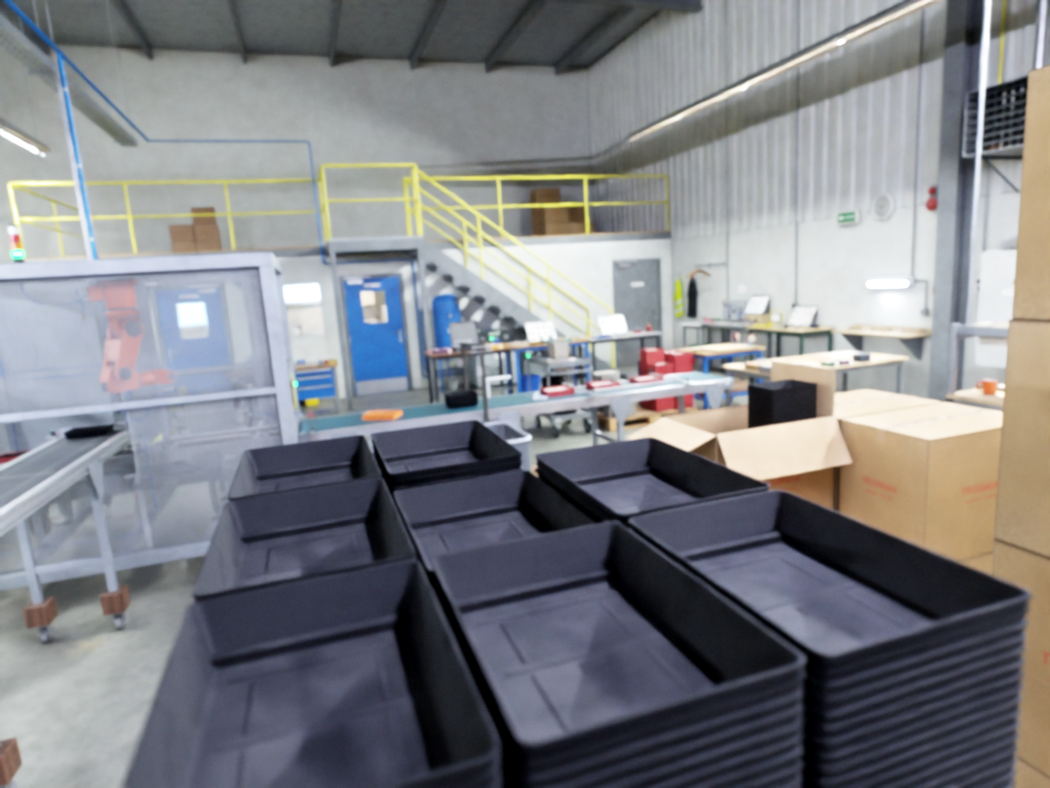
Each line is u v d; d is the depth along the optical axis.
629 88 13.801
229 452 4.450
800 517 0.599
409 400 10.708
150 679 3.250
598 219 15.930
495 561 0.539
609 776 0.324
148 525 3.990
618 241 12.567
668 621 0.478
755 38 10.072
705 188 11.692
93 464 3.558
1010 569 1.507
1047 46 6.308
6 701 3.144
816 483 2.807
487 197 15.224
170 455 3.971
